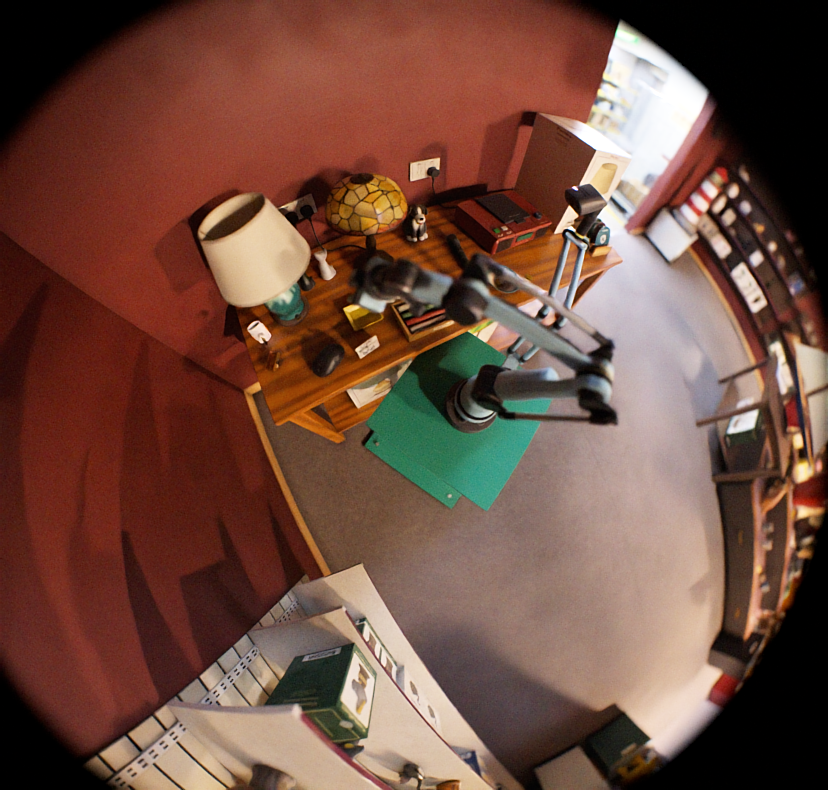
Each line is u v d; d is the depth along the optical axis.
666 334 1.377
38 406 0.265
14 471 0.175
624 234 1.639
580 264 0.469
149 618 0.314
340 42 0.212
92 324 0.476
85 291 0.451
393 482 1.363
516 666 1.014
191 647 0.353
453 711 0.657
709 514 0.986
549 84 0.331
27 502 0.184
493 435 0.763
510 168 0.740
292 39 0.176
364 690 0.381
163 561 0.446
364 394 1.127
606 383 0.318
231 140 0.372
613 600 1.024
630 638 0.895
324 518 1.350
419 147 0.585
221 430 1.041
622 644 0.897
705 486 1.056
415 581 1.232
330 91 0.342
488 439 0.762
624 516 1.157
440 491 1.318
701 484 1.070
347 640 0.510
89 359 0.447
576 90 0.327
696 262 1.515
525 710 0.880
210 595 0.517
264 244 0.429
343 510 1.352
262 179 0.517
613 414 0.319
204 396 1.017
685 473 1.126
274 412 0.698
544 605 1.105
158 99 0.178
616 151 0.377
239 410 1.307
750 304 0.857
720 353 1.255
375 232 0.541
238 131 0.358
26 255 0.215
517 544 1.220
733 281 1.049
